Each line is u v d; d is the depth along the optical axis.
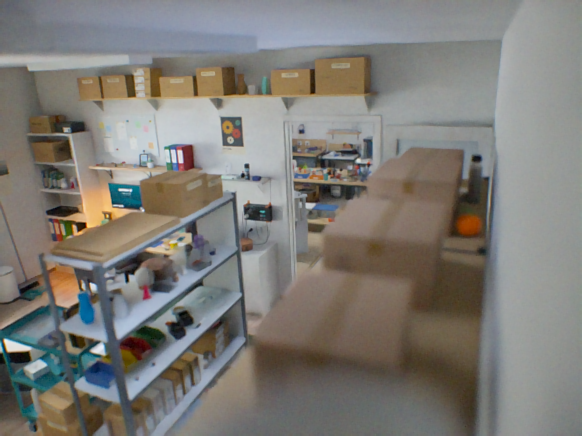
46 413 2.712
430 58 3.823
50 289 2.281
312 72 4.058
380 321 0.989
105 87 4.943
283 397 0.262
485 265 1.645
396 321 0.986
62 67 3.965
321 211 7.335
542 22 0.629
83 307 2.354
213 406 1.013
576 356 0.264
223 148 4.906
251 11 1.194
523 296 0.560
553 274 0.368
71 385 2.483
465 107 3.835
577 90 0.338
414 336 1.239
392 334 0.939
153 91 4.796
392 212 1.568
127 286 2.802
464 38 3.229
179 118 5.010
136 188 5.377
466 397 1.004
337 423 0.252
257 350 0.948
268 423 0.233
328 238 1.402
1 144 5.370
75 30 1.264
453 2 1.159
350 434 0.249
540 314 0.414
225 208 3.287
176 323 2.965
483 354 1.508
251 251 4.758
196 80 4.550
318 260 6.213
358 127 8.858
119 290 2.624
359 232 1.399
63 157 5.696
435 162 2.209
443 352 1.165
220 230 3.367
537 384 0.388
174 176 2.864
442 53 3.774
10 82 5.396
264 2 1.036
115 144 5.477
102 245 2.260
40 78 5.648
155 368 2.624
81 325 2.384
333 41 3.013
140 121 5.219
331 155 8.794
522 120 0.841
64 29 1.231
